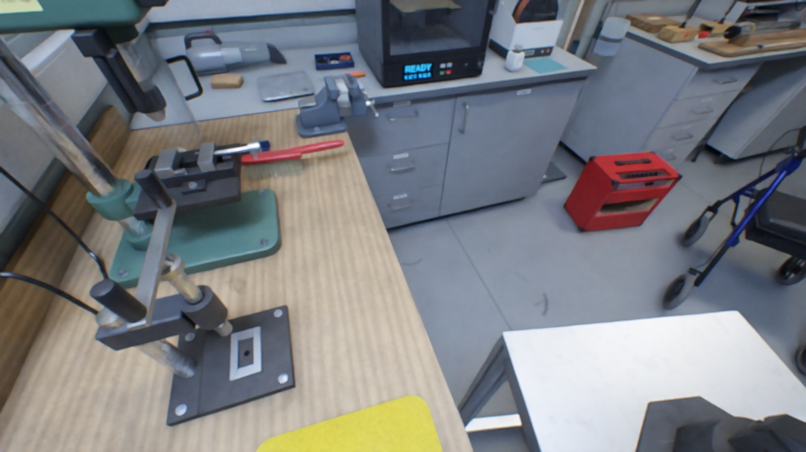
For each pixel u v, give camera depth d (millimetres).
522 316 1580
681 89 1640
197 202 555
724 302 1649
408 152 1490
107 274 651
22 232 605
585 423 481
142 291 294
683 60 1600
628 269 1785
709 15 2001
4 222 527
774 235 1371
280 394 503
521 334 576
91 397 496
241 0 1341
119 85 416
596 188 1799
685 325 592
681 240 1938
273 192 790
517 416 1159
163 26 1360
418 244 1888
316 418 481
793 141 2456
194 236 688
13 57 414
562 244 1903
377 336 570
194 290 378
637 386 518
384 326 583
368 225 755
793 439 326
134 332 375
